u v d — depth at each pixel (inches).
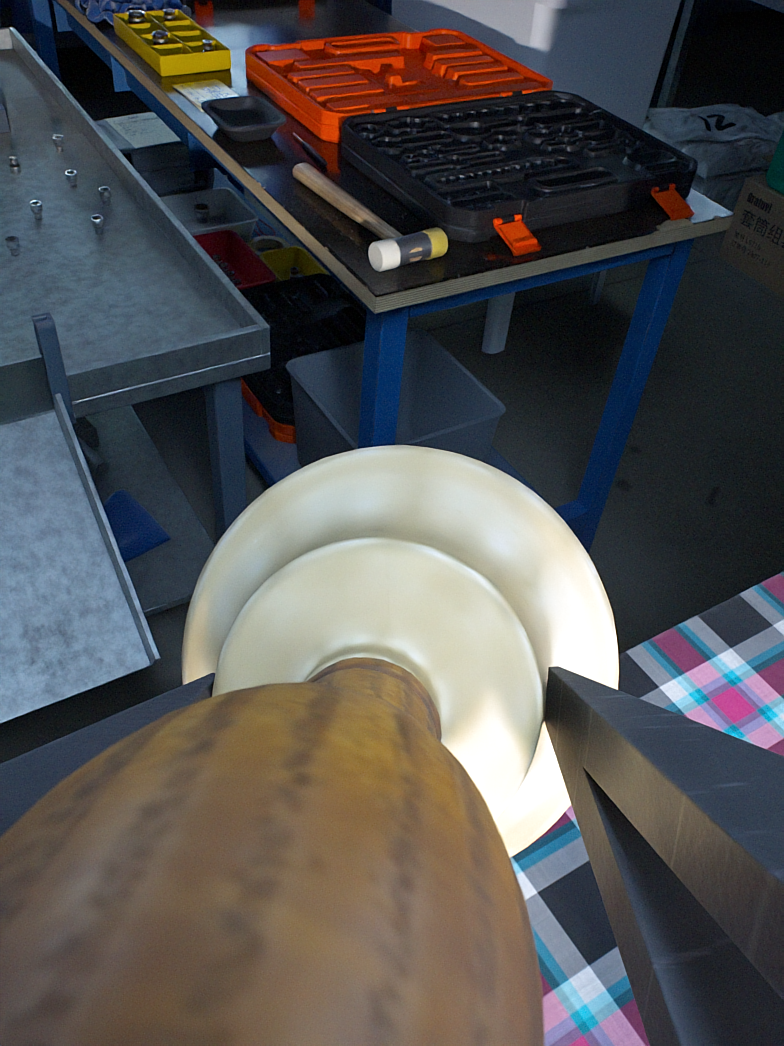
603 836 4.33
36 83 69.33
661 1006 3.70
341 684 3.22
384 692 3.21
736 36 186.71
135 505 61.59
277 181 48.09
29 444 39.80
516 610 4.81
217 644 6.07
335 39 61.27
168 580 57.90
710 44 180.53
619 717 4.22
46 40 86.70
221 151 51.04
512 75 59.34
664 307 54.34
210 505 71.95
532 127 52.87
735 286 106.18
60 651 37.94
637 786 3.83
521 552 5.94
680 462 80.98
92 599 38.97
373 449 6.57
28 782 3.50
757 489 79.13
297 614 4.46
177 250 52.12
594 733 4.38
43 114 65.07
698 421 85.78
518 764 4.47
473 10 72.91
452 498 6.09
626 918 4.07
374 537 4.69
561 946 15.64
